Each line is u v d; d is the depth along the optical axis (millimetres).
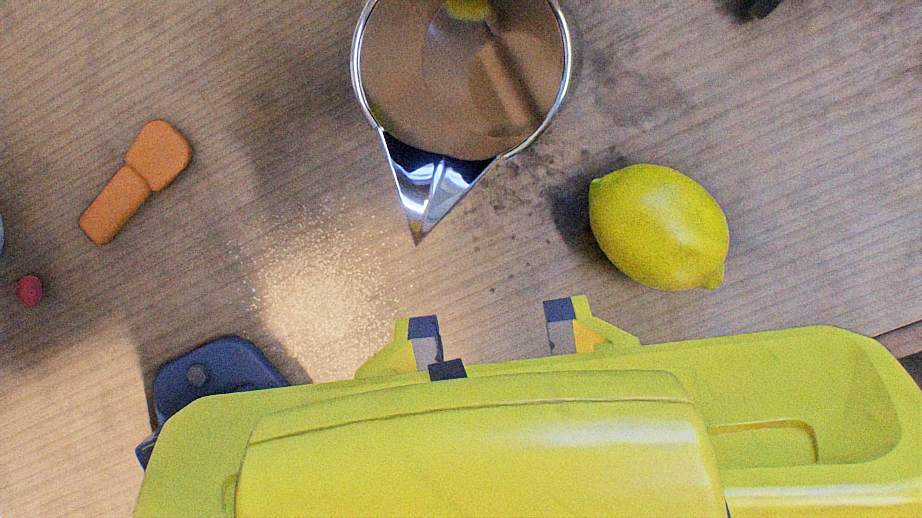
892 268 540
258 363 647
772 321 563
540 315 602
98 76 665
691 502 97
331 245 635
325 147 626
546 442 101
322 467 106
